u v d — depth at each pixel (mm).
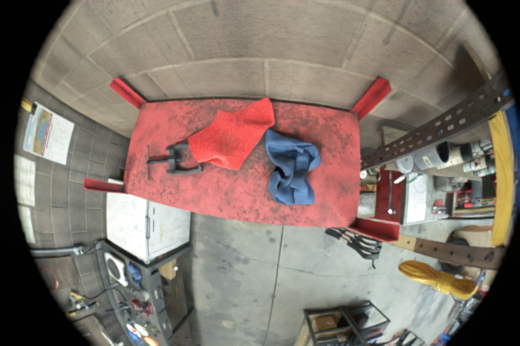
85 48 182
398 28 190
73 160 605
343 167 521
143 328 640
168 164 534
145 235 927
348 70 385
